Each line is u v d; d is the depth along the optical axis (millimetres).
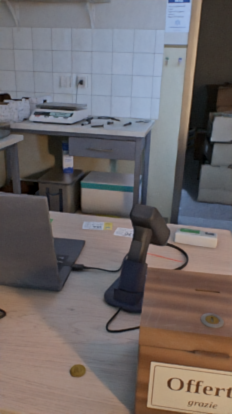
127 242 965
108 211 2613
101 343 608
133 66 2589
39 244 665
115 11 2483
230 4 5881
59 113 2325
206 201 3532
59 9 2546
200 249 942
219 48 6141
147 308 456
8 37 2682
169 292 491
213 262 880
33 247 672
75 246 906
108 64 2617
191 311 454
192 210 3336
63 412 484
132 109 2700
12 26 2648
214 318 440
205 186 3482
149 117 2697
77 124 2318
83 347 598
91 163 2916
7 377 535
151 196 2920
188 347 426
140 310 679
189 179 4291
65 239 941
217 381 438
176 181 2829
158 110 2667
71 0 2439
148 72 2584
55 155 2950
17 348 590
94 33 2559
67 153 2626
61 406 492
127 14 2475
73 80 2706
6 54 2731
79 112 2376
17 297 720
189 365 435
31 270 713
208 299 479
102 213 2627
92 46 2593
